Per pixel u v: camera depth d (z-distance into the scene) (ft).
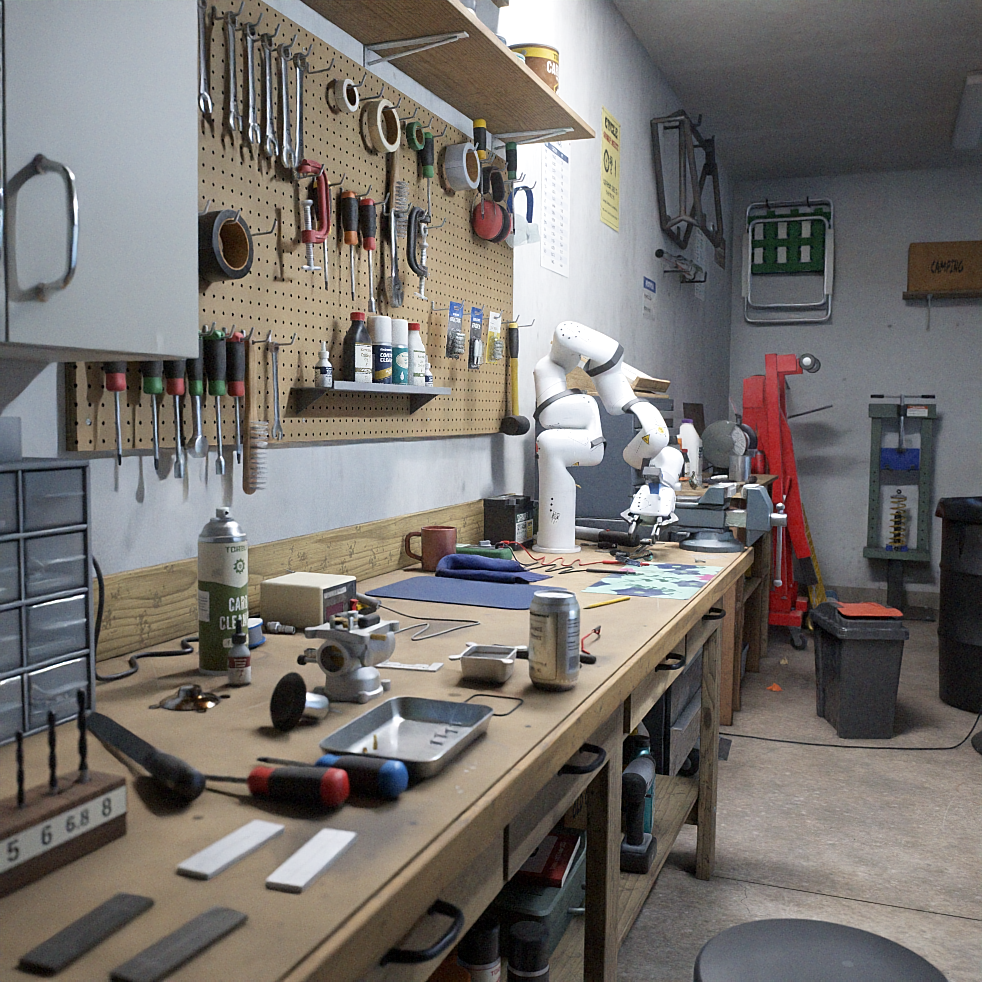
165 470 5.152
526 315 10.128
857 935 4.053
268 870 2.577
